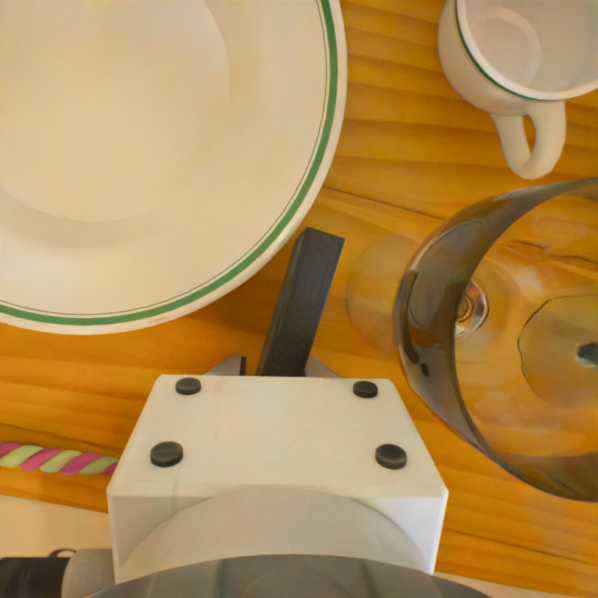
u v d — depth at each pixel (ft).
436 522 0.284
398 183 0.744
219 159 0.626
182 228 0.609
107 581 0.304
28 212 0.626
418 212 0.759
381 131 0.737
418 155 0.742
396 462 0.291
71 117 0.625
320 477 0.283
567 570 0.804
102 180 0.633
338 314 0.758
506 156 0.668
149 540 0.266
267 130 0.601
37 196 0.631
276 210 0.604
